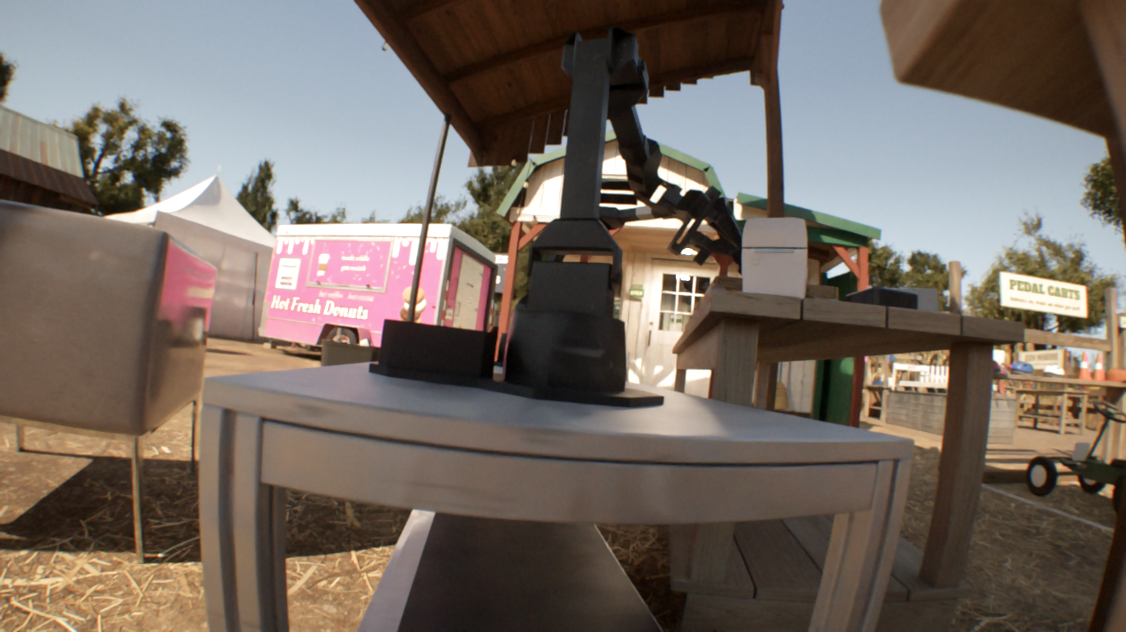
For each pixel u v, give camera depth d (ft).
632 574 3.509
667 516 0.772
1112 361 6.828
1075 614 1.887
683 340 4.419
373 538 3.506
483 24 9.202
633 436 0.765
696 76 11.648
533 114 12.547
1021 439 13.286
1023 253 44.129
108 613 1.439
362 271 20.649
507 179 114.809
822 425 1.128
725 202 2.985
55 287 1.736
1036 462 5.524
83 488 2.544
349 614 2.307
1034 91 0.271
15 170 16.758
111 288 1.977
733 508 0.796
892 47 0.336
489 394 1.161
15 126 19.580
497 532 2.337
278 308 21.738
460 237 20.953
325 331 20.163
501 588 1.711
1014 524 4.166
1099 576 2.290
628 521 0.758
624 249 19.235
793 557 2.400
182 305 2.764
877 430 16.327
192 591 1.972
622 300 19.254
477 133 12.560
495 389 1.264
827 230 13.707
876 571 0.860
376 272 20.455
